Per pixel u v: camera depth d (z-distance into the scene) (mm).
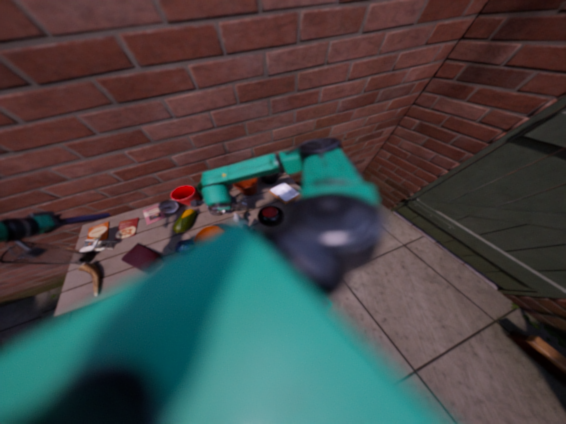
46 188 567
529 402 735
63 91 386
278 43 456
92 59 360
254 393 70
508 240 850
